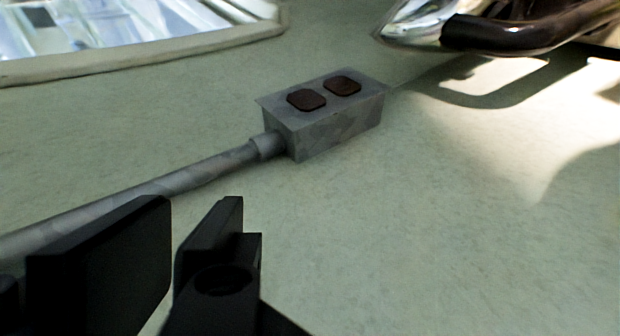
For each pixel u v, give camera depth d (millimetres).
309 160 275
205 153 283
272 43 482
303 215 227
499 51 289
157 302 92
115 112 332
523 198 240
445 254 204
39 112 329
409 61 427
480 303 182
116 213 77
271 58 441
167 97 357
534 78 377
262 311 55
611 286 193
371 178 257
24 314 55
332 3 630
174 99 354
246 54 451
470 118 321
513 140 292
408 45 325
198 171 235
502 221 224
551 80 372
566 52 422
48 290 58
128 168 268
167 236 95
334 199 239
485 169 264
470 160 273
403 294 184
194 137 301
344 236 213
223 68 416
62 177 261
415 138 298
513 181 253
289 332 50
